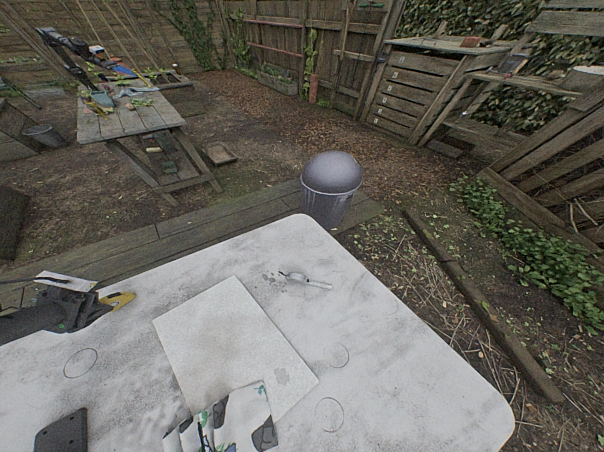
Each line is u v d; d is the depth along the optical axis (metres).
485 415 0.329
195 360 0.378
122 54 3.826
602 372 0.886
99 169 1.972
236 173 1.915
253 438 0.306
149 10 3.422
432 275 1.195
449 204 1.610
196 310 0.439
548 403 0.818
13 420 0.328
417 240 1.367
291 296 0.463
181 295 0.466
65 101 3.330
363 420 0.326
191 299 0.455
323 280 0.489
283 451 0.304
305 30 2.609
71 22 3.262
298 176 1.885
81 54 1.014
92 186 1.791
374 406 0.337
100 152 2.200
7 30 2.987
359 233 1.416
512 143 1.630
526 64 2.090
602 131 0.981
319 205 1.087
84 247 1.349
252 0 3.037
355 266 0.514
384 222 1.484
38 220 1.514
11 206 1.502
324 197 0.997
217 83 4.009
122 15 3.438
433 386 0.354
